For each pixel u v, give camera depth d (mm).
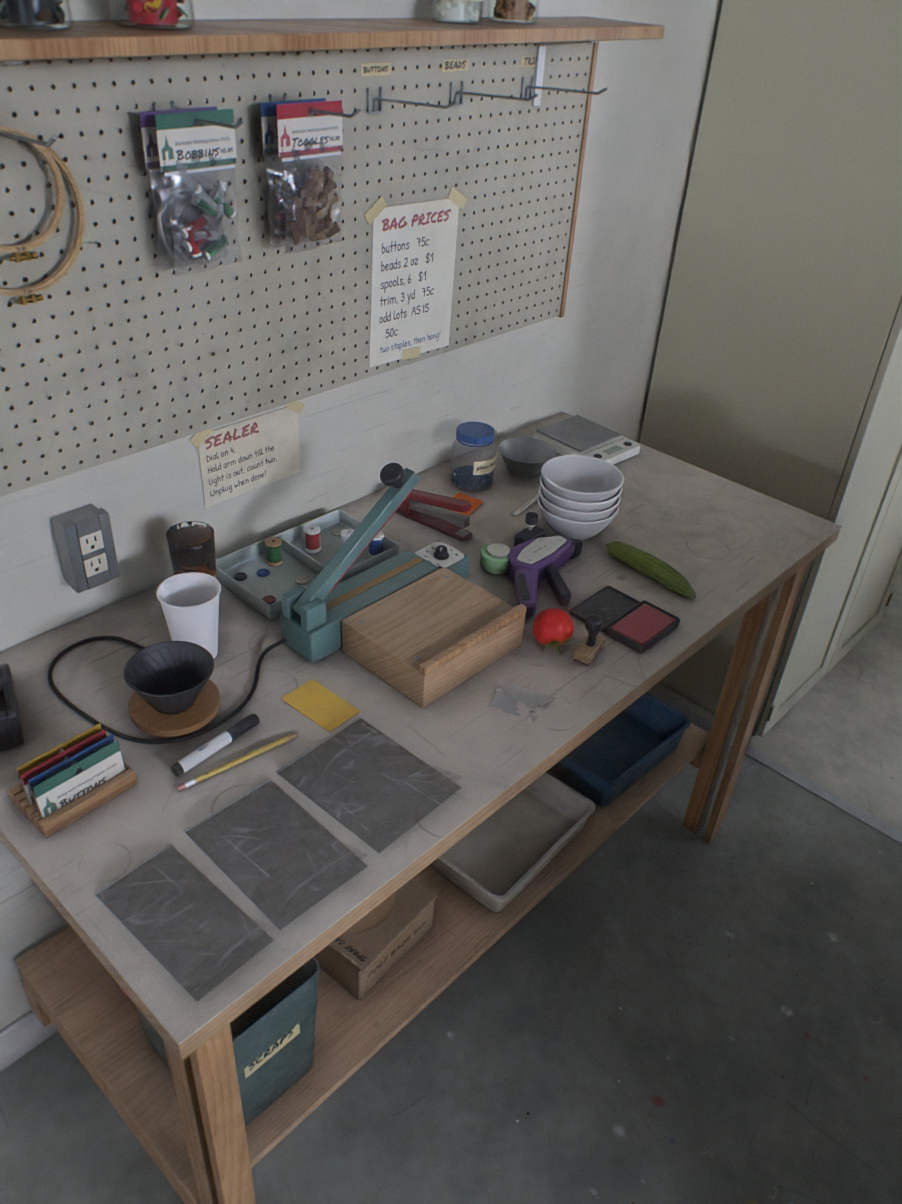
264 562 1609
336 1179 1654
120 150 1153
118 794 1168
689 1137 1747
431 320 1690
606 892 2189
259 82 1248
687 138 2097
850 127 1874
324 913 1046
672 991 1990
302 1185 1643
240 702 1322
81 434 1283
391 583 1476
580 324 2110
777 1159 1724
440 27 1301
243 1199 1253
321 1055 1550
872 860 2313
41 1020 1729
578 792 2064
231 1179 1200
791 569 1715
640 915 2142
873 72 1809
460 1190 1651
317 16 1311
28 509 1318
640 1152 1720
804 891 2224
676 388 2385
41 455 1259
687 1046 1892
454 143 1546
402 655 1329
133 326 1269
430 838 1142
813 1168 1715
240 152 1272
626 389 2386
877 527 2554
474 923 1774
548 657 1444
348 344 1570
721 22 1965
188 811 1155
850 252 1967
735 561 1704
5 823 1124
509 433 2094
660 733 2214
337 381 1588
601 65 1784
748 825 2383
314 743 1263
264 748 1241
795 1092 1828
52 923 1716
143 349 1295
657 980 2010
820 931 2135
